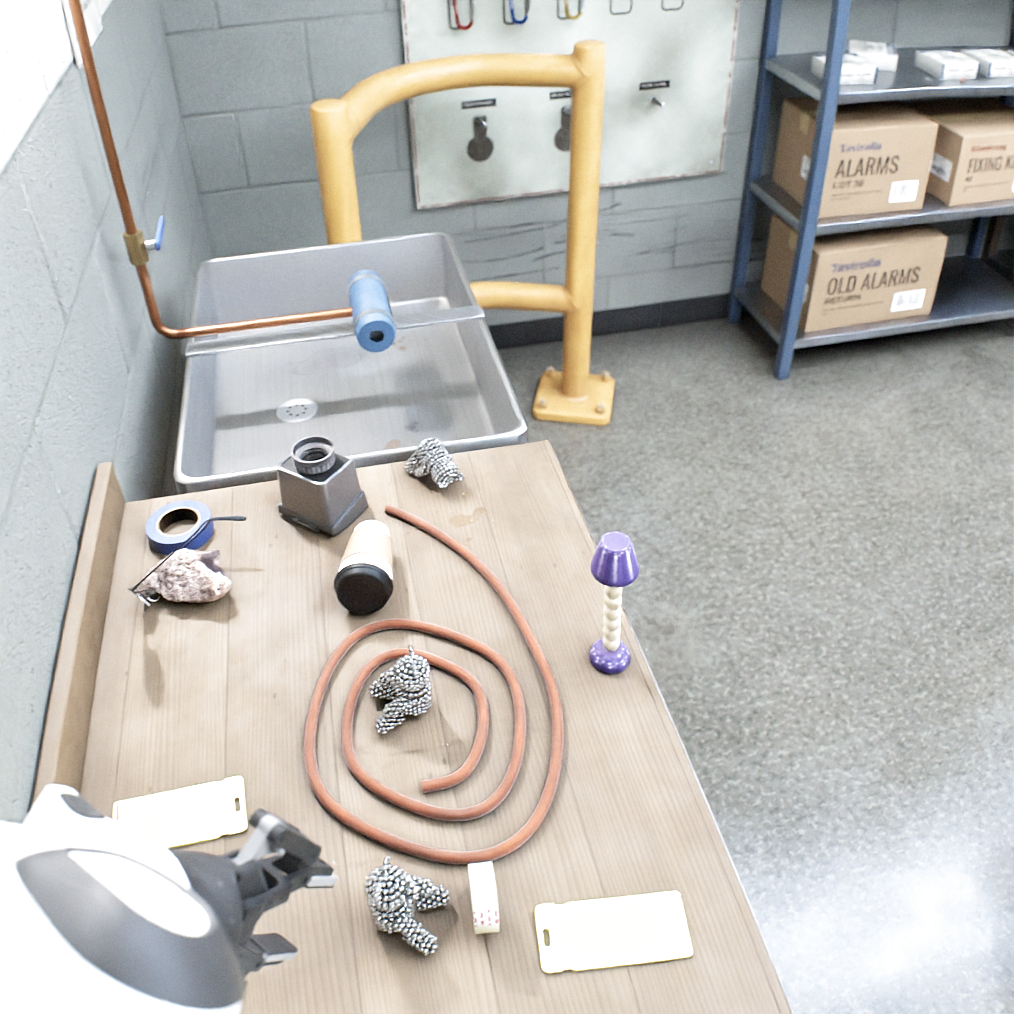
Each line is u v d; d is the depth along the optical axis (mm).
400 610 1044
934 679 1943
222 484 1263
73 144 1306
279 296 1879
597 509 2455
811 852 1650
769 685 1970
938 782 1737
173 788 875
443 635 1002
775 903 1576
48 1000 318
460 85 2317
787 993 1435
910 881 1574
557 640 997
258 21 2430
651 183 2883
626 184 2871
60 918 340
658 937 729
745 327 3164
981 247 3233
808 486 2483
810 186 2536
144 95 1972
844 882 1592
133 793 871
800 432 2676
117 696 967
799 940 1512
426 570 1093
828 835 1675
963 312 2903
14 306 967
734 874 773
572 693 940
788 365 2868
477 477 1227
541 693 942
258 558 1126
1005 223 3191
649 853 796
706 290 3142
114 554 1135
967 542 2271
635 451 2647
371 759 891
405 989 711
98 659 1005
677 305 3152
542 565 1089
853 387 2842
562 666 969
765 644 2061
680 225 2984
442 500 1193
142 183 1798
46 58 1210
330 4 2435
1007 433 2611
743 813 1731
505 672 955
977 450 2559
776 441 2648
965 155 2583
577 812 834
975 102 2795
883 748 1818
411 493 1208
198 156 2604
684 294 3136
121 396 1383
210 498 1223
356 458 1278
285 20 2441
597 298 3087
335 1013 696
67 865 367
